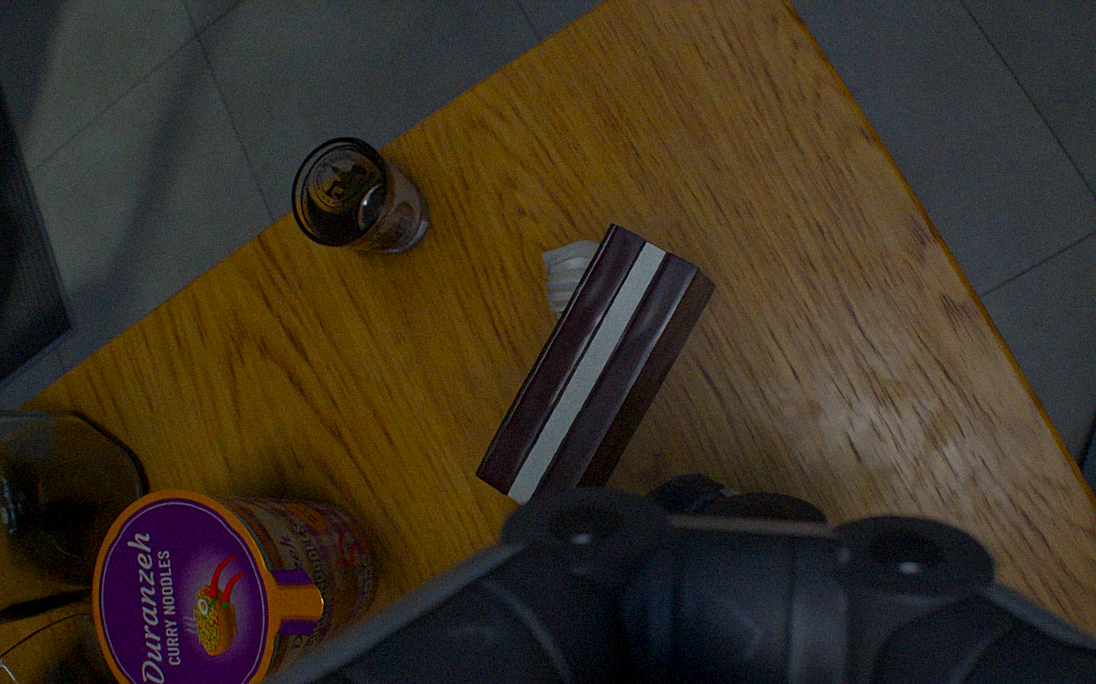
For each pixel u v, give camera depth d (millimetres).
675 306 337
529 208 417
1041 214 1194
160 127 1707
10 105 1859
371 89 1556
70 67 1808
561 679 96
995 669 83
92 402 493
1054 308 1179
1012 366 345
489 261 421
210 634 330
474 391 418
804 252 375
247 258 465
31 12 1866
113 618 346
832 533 109
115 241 1719
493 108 427
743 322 381
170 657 335
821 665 98
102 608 348
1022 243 1200
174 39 1717
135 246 1701
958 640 88
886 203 366
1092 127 1180
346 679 85
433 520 419
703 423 383
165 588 338
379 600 424
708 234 389
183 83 1698
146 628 340
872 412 361
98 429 490
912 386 357
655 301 340
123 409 485
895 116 1270
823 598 99
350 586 392
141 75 1737
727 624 101
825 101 377
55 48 1829
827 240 372
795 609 100
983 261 1215
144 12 1752
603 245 349
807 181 377
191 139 1678
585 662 98
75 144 1781
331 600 372
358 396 437
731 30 393
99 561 350
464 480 415
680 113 397
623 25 410
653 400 390
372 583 417
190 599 334
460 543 413
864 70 1289
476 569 105
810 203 376
